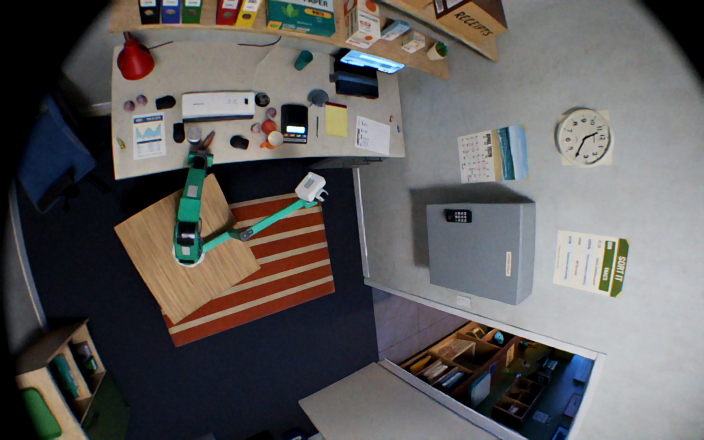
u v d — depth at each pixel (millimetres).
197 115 957
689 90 488
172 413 1678
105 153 1172
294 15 720
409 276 2150
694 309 659
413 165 1824
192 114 932
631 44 596
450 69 1351
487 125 1296
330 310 2516
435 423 1982
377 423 2069
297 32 788
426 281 2006
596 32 685
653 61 557
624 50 630
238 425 2062
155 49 781
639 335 881
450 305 1861
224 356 1938
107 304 1328
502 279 1252
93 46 579
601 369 1043
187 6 476
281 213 949
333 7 841
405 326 3196
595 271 1026
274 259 2103
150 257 1032
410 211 1967
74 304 1165
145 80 801
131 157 855
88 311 1237
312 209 2239
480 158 1395
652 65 567
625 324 935
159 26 499
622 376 960
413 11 705
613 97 752
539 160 1128
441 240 1521
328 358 2582
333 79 1390
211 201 1183
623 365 954
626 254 890
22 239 857
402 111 1760
